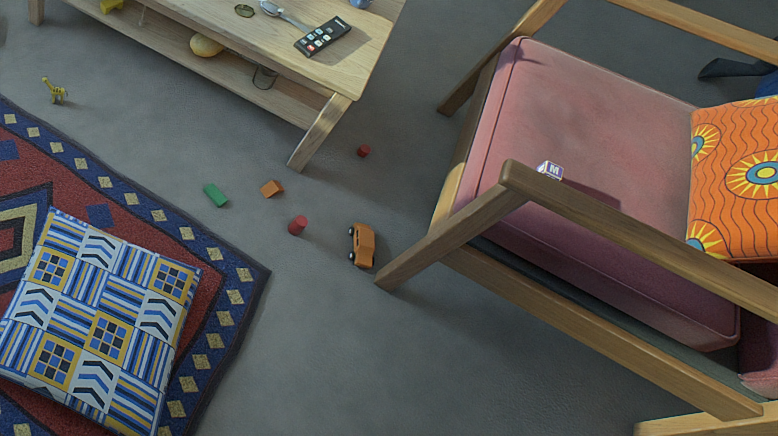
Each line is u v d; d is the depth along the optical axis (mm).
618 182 1332
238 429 1401
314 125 1638
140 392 1348
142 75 2033
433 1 2269
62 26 2163
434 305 1582
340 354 1505
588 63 1554
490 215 1214
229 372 1476
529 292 1302
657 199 1303
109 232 1685
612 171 1352
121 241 1580
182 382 1452
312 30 1592
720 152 1264
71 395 1353
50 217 1630
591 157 1375
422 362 1496
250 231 1700
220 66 1876
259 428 1403
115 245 1559
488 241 1354
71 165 1809
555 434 1405
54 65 2054
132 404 1336
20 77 2020
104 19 1990
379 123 1930
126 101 1967
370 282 1616
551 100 1469
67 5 2227
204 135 1892
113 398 1343
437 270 1639
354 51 1550
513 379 1476
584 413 1433
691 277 1028
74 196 1750
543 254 1262
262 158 1845
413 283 1617
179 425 1396
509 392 1458
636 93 1484
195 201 1753
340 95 1511
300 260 1651
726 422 1210
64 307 1437
